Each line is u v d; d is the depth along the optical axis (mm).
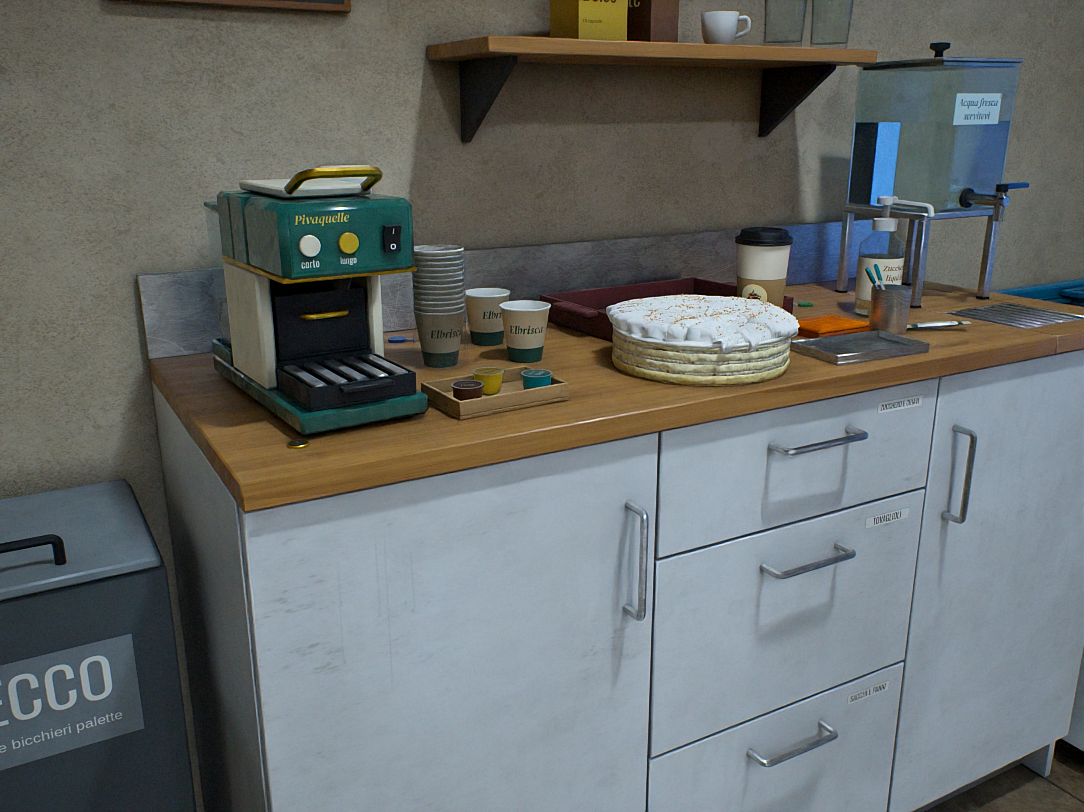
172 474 1315
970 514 1506
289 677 984
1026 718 1751
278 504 917
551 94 1573
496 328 1420
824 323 1490
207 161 1338
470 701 1109
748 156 1809
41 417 1317
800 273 1933
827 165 1913
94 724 1136
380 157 1458
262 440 1013
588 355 1369
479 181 1549
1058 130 2239
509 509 1067
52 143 1241
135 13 1251
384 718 1055
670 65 1627
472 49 1319
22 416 1306
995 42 2060
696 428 1175
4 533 1184
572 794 1229
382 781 1076
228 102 1332
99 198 1284
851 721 1489
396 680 1050
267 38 1337
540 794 1201
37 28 1203
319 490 934
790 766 1442
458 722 1108
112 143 1275
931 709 1591
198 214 1350
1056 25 2141
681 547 1214
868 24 1872
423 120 1477
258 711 1001
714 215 1805
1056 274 2378
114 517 1229
